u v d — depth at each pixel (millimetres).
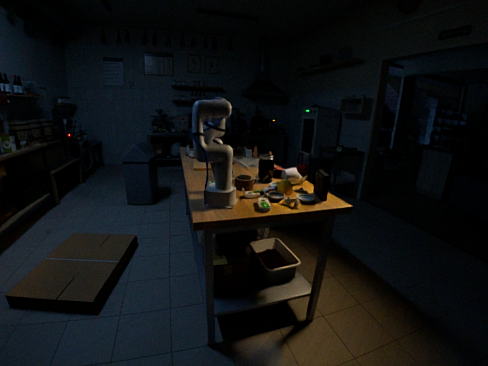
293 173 1394
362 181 3631
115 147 5178
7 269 1628
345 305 1562
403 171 5997
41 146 2520
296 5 3644
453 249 2264
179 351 1187
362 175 3615
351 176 3875
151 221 2671
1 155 1871
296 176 1396
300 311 1510
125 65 4729
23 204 2388
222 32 5120
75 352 1095
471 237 2515
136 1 3558
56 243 2068
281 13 4013
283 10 3878
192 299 1574
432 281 1784
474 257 2107
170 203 3222
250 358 1175
